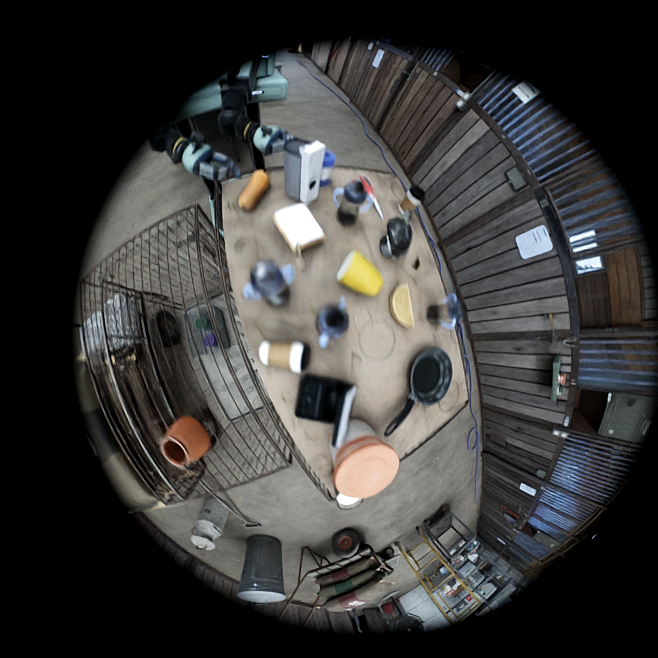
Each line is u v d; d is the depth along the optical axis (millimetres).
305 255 373
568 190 1174
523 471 1345
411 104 824
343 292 413
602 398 556
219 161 186
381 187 475
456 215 1353
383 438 450
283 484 948
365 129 1341
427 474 1564
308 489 1025
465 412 1828
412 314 465
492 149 671
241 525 710
